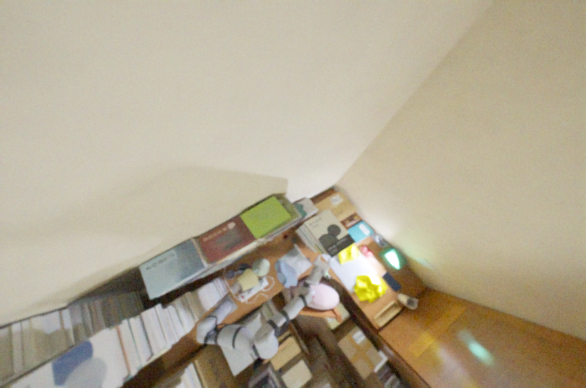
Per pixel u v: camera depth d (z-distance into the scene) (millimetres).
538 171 424
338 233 694
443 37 356
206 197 414
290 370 1206
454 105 481
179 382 820
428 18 282
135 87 155
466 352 717
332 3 182
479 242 671
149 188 280
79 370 364
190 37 145
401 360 845
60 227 251
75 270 383
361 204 1278
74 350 378
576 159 367
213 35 152
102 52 126
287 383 1177
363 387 1492
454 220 704
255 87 221
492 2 337
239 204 588
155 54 143
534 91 359
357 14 208
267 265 1211
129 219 325
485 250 670
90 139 172
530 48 333
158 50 142
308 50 215
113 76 141
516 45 344
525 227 516
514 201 500
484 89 416
